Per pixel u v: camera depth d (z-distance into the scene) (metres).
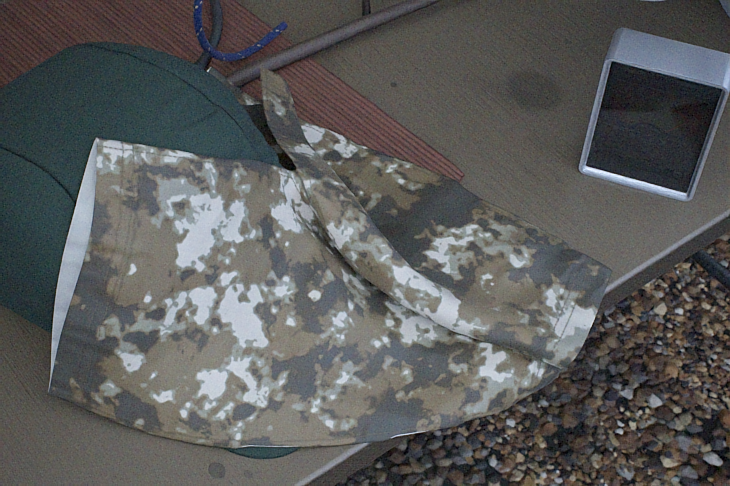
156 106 0.708
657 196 0.841
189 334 0.701
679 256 0.827
